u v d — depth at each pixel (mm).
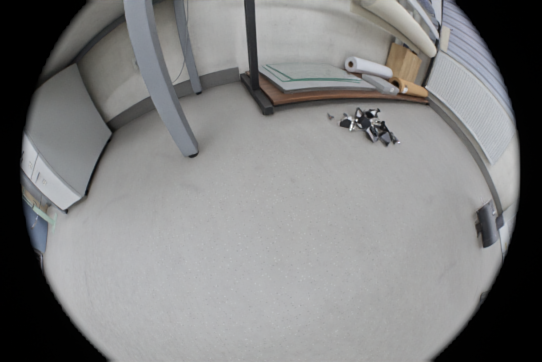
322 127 510
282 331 163
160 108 262
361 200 332
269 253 270
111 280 156
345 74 741
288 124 519
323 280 228
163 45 456
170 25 377
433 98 874
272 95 534
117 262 201
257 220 314
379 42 746
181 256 254
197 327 153
